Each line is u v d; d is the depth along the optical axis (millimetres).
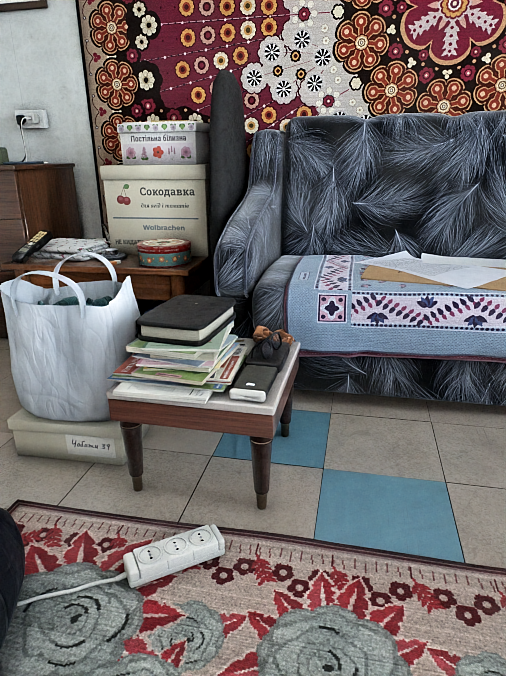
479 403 1490
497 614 874
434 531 1075
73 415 1286
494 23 1804
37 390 1278
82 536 1067
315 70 1976
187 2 1992
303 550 1019
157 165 1828
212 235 1771
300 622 865
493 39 1821
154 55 2086
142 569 930
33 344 1230
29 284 1357
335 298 1432
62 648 825
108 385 1249
